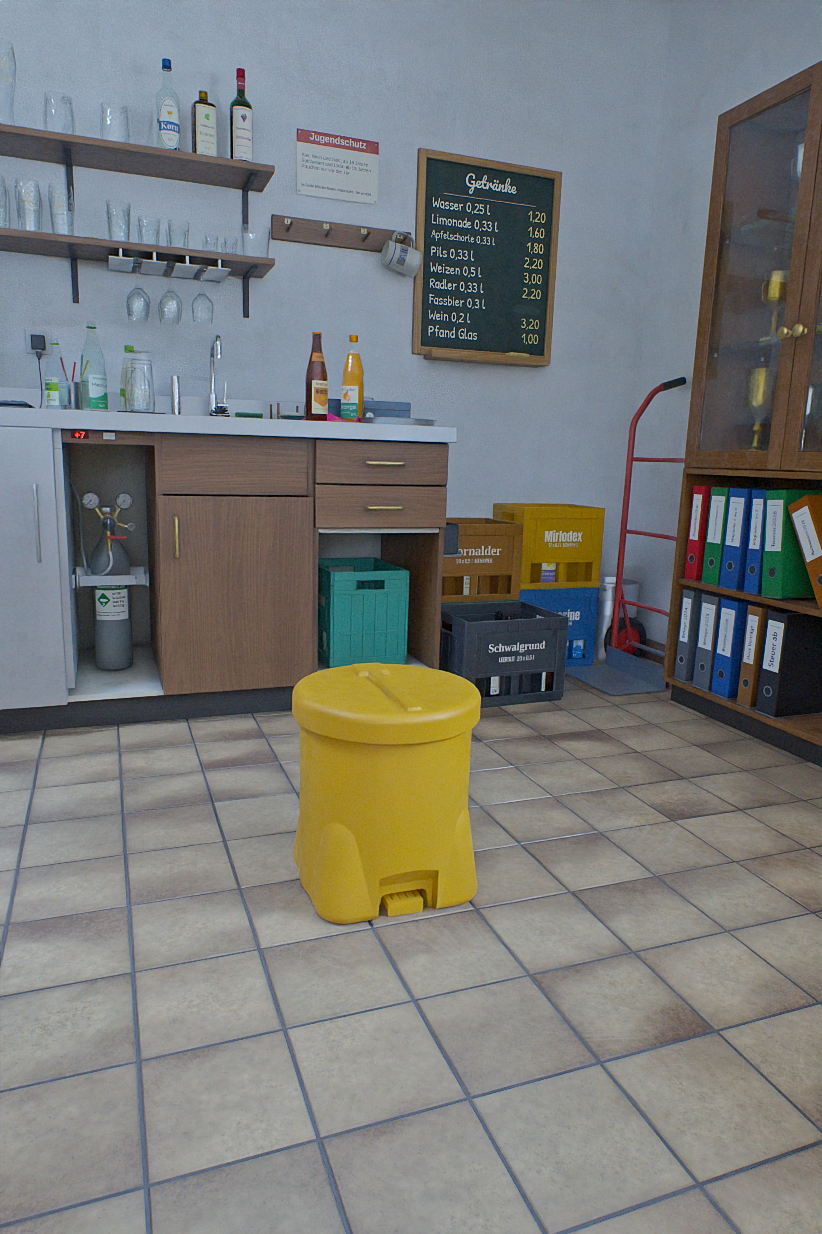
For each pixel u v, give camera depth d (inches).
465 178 118.36
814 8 100.17
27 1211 34.76
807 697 95.78
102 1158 37.45
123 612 101.00
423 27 112.71
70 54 99.02
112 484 109.93
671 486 129.07
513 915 58.42
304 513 95.67
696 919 58.60
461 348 123.28
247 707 101.22
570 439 133.53
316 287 114.61
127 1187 36.04
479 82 116.88
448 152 116.40
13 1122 39.29
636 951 54.68
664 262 128.43
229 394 113.37
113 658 101.31
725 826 73.85
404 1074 43.08
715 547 102.54
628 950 54.64
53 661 88.23
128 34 100.71
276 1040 45.30
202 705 99.17
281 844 67.93
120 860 64.51
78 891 59.83
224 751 88.49
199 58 103.92
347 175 112.87
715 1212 35.68
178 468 90.48
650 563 134.86
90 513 109.69
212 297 110.10
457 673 106.21
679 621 110.69
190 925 55.98
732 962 53.65
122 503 96.86
